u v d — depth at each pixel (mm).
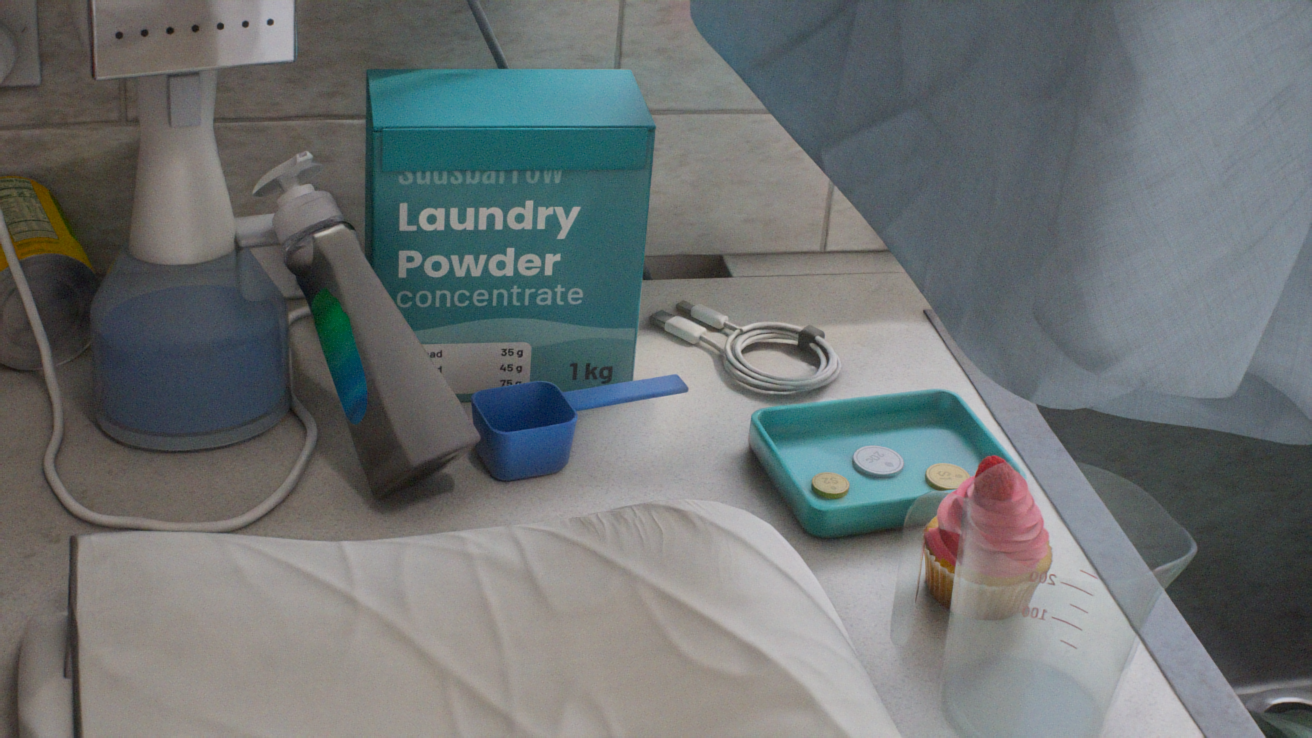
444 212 968
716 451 1011
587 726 775
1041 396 722
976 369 1109
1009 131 765
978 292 783
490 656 789
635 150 967
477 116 956
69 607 790
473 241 980
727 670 784
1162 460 1167
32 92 1050
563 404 981
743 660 787
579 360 1031
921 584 921
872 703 792
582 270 1001
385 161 943
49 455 941
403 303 991
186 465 956
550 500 958
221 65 847
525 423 999
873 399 1032
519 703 781
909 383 1092
